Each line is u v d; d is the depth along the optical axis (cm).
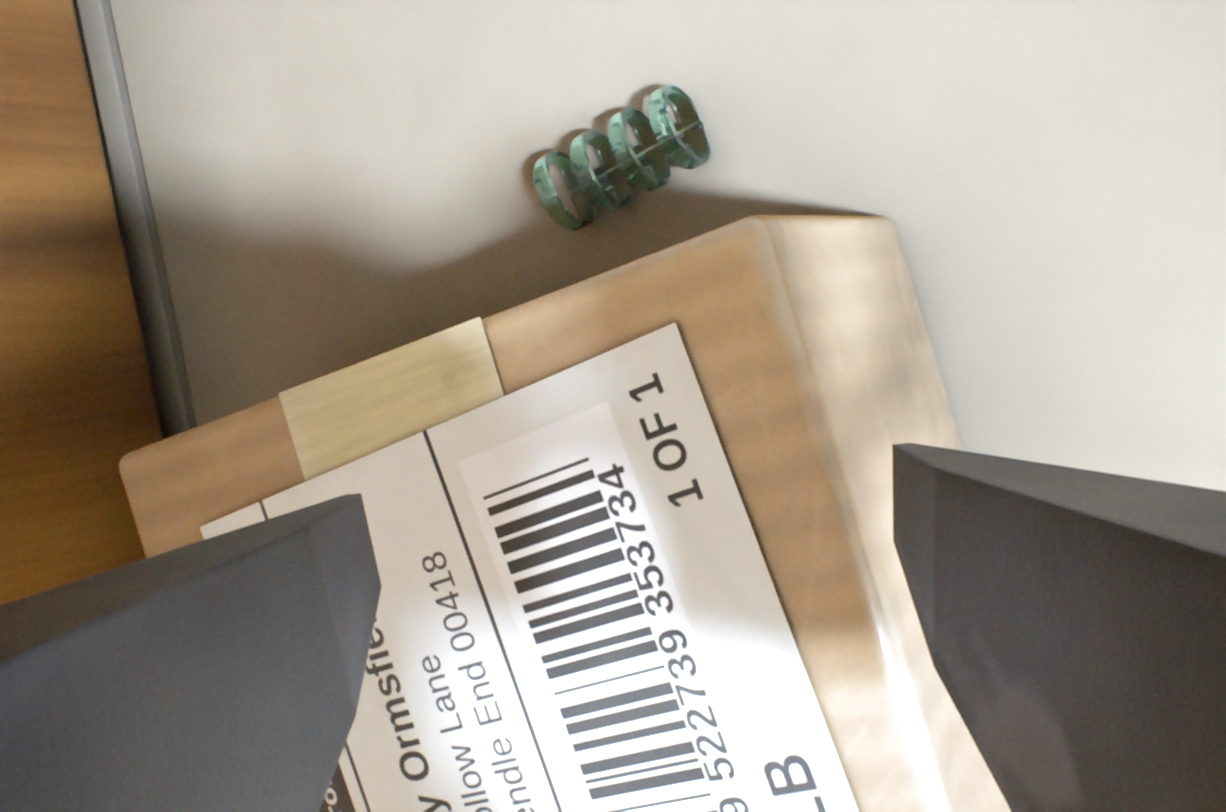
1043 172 20.4
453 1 25.9
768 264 16.8
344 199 28.3
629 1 23.8
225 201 30.3
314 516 9.6
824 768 17.4
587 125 24.7
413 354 20.2
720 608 17.8
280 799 8.6
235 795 8.0
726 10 22.8
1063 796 7.7
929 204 21.4
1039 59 20.2
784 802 17.8
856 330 18.6
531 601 19.6
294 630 8.9
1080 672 7.2
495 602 20.0
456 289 27.0
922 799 16.8
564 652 19.4
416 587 20.8
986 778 18.3
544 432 19.0
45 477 28.8
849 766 17.3
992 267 21.1
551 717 19.8
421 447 20.3
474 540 20.0
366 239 28.2
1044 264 20.6
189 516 23.6
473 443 19.7
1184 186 19.4
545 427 19.0
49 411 29.1
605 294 18.1
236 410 31.2
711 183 23.5
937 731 17.2
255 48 29.0
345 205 28.3
